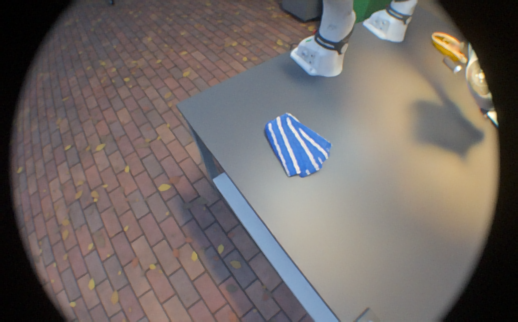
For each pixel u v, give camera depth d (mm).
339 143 669
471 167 623
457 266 476
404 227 536
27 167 1536
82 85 2015
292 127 664
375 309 444
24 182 1467
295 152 618
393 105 754
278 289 1149
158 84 1975
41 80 2124
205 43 2301
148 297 1121
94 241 1271
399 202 571
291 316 1081
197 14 2674
